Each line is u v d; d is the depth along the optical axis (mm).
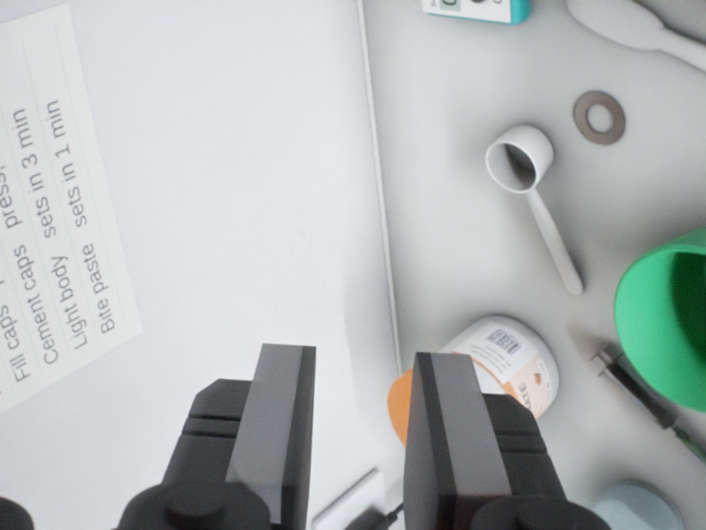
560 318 625
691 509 613
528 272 628
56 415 524
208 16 533
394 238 710
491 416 103
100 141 500
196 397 103
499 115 586
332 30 614
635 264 473
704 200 506
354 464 768
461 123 611
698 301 523
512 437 98
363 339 731
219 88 555
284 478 79
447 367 106
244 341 629
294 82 601
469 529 79
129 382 561
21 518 67
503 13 518
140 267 545
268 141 597
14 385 496
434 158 643
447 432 90
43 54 457
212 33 539
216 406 101
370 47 638
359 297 713
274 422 90
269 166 604
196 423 97
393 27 615
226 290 604
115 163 512
